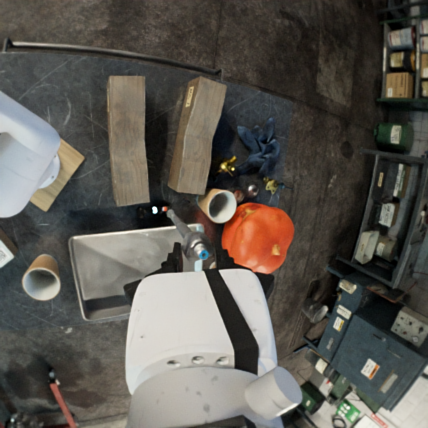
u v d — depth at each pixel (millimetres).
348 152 2528
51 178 560
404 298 2424
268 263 775
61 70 509
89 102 570
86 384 1740
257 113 825
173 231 796
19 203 316
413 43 2069
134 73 602
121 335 1784
